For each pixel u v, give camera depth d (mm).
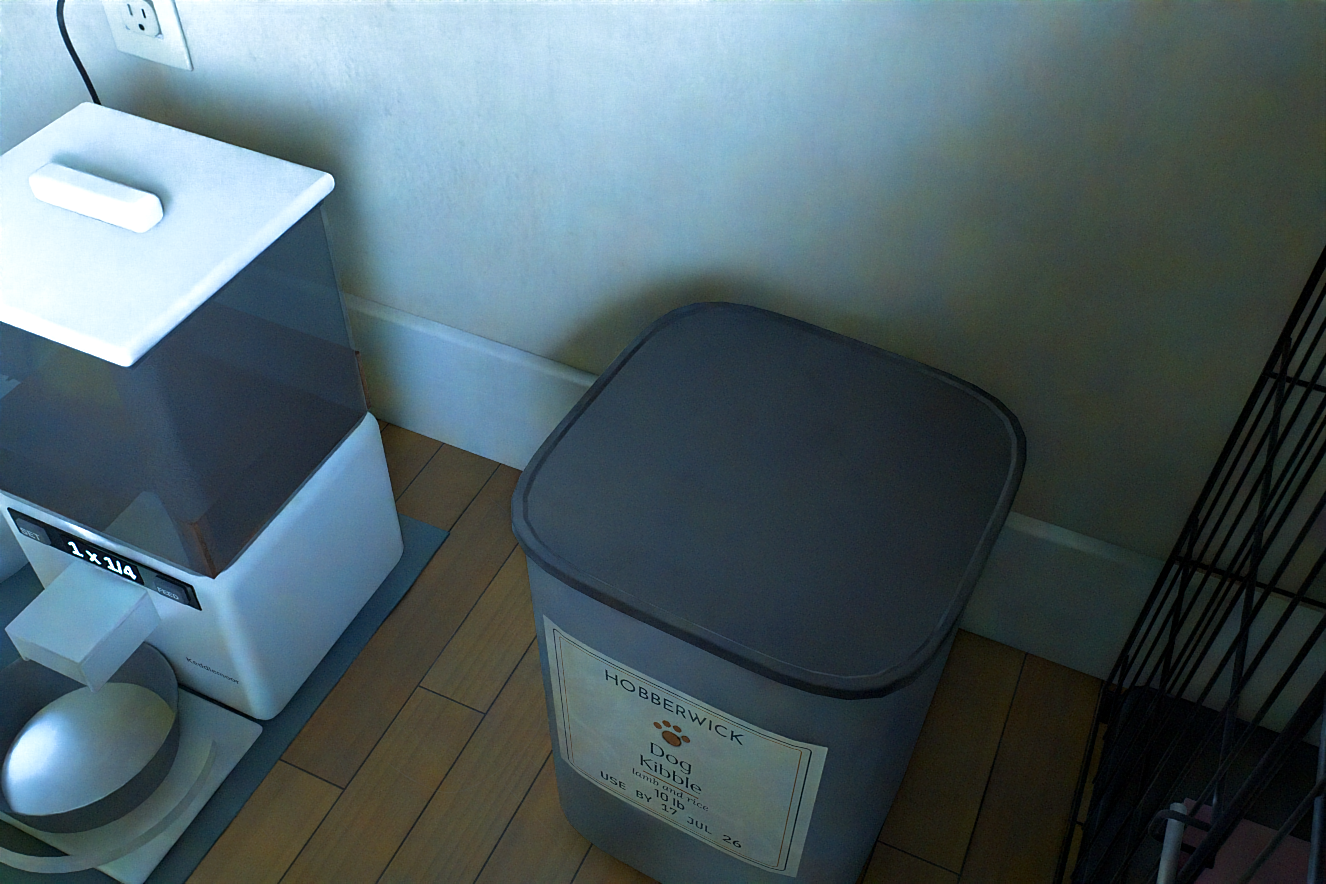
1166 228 665
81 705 857
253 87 894
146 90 946
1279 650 811
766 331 718
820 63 688
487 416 1011
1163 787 831
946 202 712
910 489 632
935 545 606
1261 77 593
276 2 830
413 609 941
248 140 934
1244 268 661
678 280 842
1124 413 757
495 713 878
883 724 589
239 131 932
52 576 836
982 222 711
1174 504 787
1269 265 654
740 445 652
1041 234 700
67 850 786
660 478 635
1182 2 586
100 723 847
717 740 627
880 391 683
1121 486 796
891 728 600
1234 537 784
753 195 767
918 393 683
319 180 710
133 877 773
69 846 787
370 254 962
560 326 923
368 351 1021
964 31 640
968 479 638
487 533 995
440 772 844
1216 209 646
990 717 882
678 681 608
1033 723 880
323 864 797
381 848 805
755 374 692
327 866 796
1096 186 666
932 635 567
